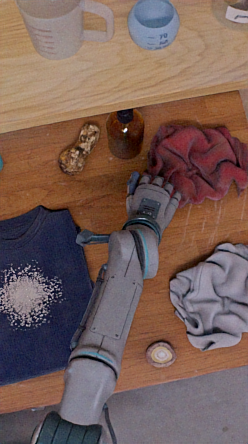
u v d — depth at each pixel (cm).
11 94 91.7
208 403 222.5
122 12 94.8
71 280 137.3
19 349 132.6
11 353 132.4
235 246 142.1
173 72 92.3
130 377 136.7
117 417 221.7
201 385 224.0
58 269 138.1
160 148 141.5
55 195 146.4
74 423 83.4
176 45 93.4
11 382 133.2
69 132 150.0
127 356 137.7
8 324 134.3
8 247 140.9
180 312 135.3
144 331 139.0
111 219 145.0
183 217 144.9
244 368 225.3
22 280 138.2
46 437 81.0
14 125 91.7
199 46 93.3
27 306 135.7
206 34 93.8
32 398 135.7
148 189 117.8
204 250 143.1
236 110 151.0
